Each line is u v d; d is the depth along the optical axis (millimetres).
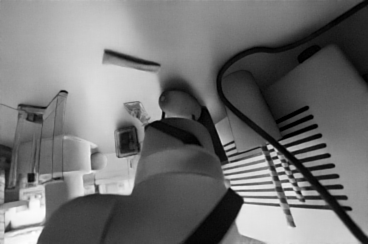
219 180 94
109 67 136
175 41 128
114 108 216
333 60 134
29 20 72
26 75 108
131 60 136
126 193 1763
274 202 216
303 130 173
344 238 127
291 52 176
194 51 146
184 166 89
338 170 137
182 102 189
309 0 103
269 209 224
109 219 61
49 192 231
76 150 275
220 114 371
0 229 204
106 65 132
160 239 56
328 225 143
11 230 1094
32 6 66
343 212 77
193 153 99
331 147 143
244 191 279
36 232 1120
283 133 202
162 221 64
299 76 172
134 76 161
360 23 137
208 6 100
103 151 448
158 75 171
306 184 170
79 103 176
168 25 110
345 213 76
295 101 181
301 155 177
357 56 218
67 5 73
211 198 77
